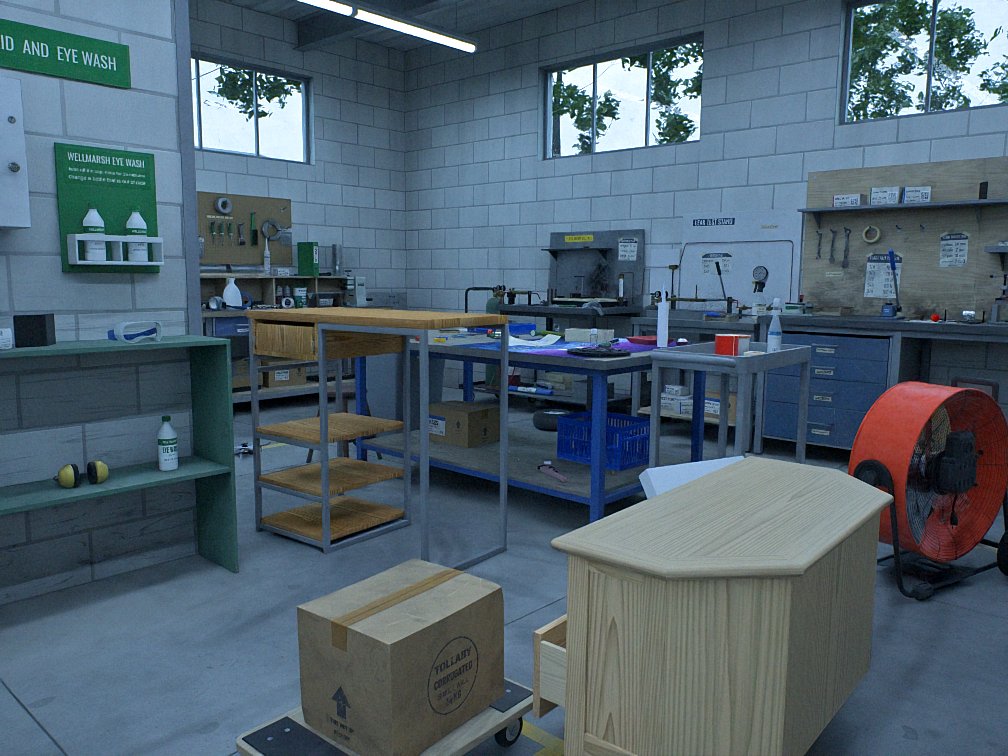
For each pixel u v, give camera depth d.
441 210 7.885
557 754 1.896
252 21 6.810
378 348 3.401
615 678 1.563
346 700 1.660
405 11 6.070
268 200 7.062
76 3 2.700
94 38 2.745
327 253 7.593
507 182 7.261
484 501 4.010
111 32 2.790
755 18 5.556
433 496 4.093
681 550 1.532
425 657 1.650
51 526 2.799
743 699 1.506
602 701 1.589
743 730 1.514
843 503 1.861
